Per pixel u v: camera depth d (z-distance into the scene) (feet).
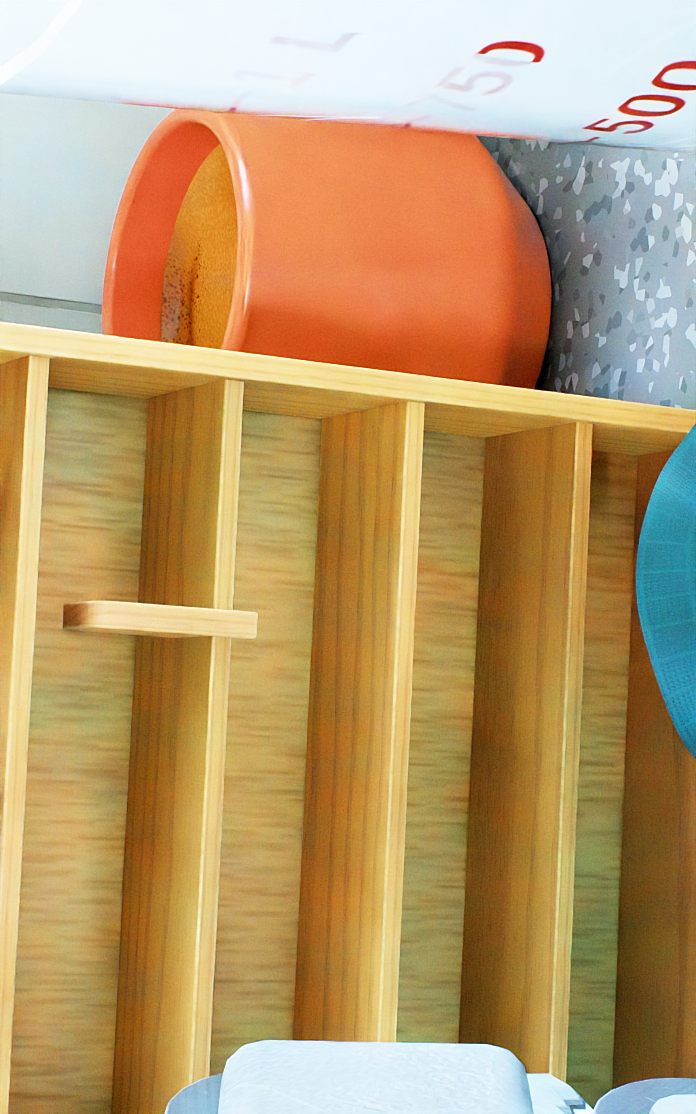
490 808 1.175
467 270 1.375
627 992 1.217
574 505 1.133
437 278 1.368
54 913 1.097
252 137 1.360
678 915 1.186
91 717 1.108
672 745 1.200
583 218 1.426
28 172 1.618
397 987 1.083
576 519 1.133
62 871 1.099
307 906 1.142
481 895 1.176
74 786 1.103
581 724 1.223
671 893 1.192
